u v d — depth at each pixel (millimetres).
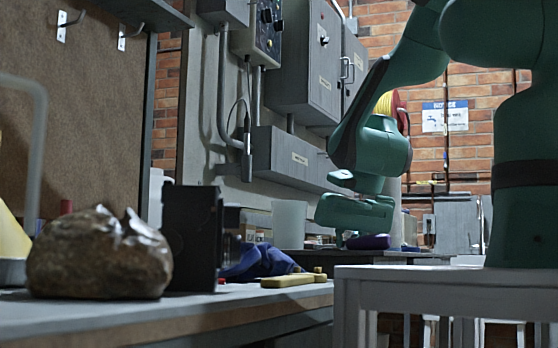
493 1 835
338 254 1397
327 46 2089
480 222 3709
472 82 3888
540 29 828
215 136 1668
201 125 1600
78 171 1236
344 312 805
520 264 764
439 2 1143
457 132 3887
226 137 1621
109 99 1333
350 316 795
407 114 3878
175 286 748
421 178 3937
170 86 4712
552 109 811
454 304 709
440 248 3835
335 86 2159
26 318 409
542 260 773
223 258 778
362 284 791
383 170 1366
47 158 1156
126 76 1390
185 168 1523
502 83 3819
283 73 1950
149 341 527
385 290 769
